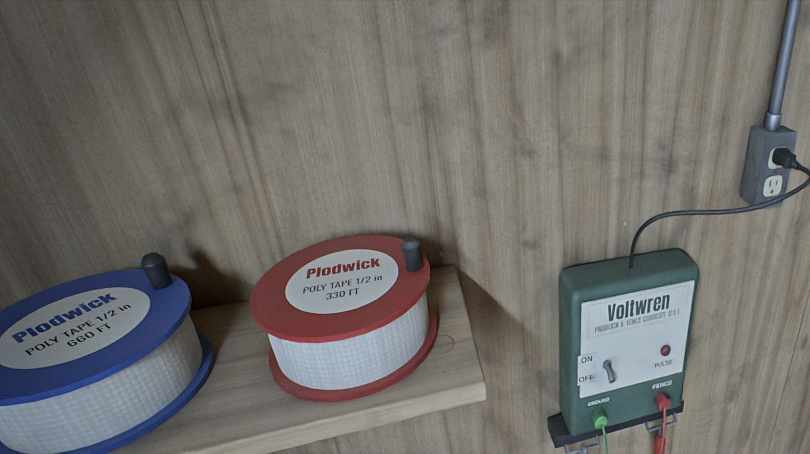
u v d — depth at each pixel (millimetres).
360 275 585
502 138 698
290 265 599
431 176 689
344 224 678
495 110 678
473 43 633
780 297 1027
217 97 569
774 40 768
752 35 752
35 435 461
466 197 718
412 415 553
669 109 762
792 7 724
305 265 599
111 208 582
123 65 530
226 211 623
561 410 925
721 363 1056
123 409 487
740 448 1217
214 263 645
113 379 474
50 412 454
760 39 760
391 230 703
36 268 584
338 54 590
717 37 736
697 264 915
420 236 721
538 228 778
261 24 553
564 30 662
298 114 603
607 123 739
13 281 582
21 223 560
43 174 548
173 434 502
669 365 888
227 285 662
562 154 738
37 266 583
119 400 482
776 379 1144
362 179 661
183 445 492
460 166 696
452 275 729
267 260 665
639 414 925
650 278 799
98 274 577
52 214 566
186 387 541
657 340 852
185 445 492
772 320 1050
